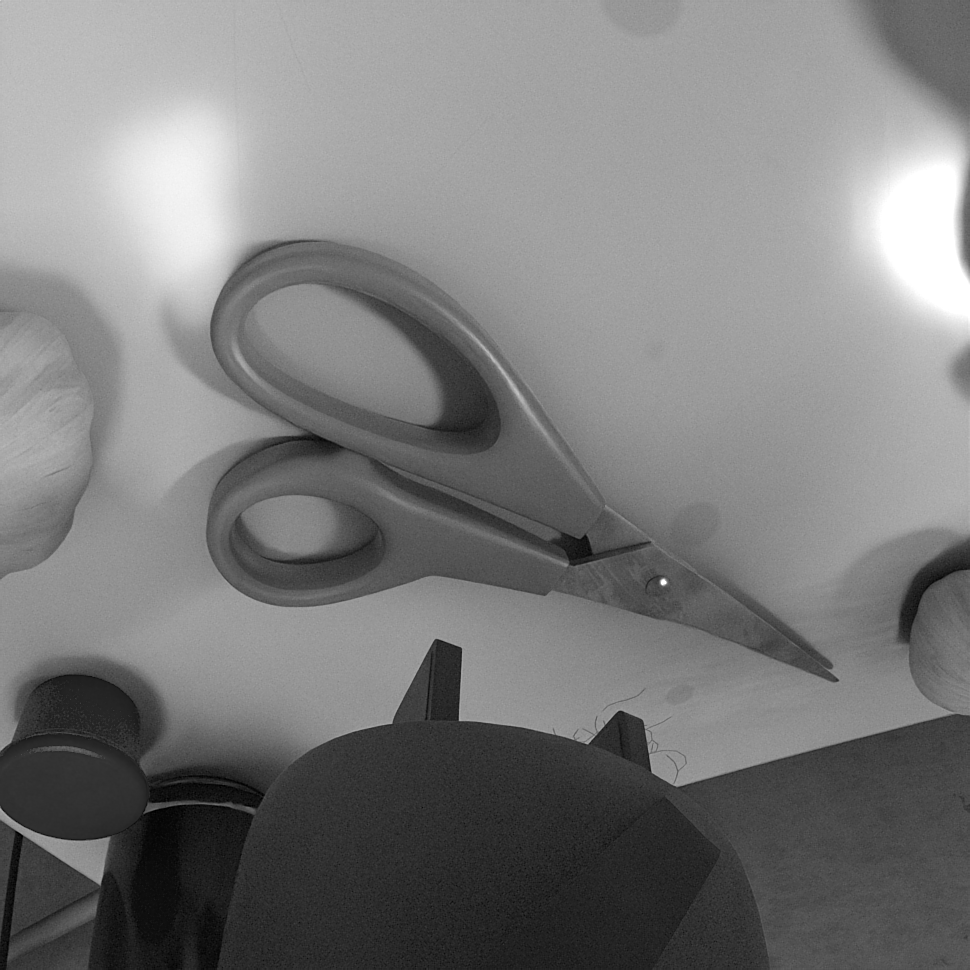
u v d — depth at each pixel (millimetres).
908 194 78
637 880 63
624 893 60
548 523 139
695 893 69
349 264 83
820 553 165
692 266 96
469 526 136
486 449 120
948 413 125
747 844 338
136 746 169
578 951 51
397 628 171
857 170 75
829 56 55
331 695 188
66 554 129
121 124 58
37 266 75
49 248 73
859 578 174
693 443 133
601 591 159
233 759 202
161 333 94
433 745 73
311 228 83
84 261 77
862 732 243
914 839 315
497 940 62
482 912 63
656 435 131
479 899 63
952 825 312
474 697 199
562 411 124
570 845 68
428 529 134
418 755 72
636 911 60
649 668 199
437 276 95
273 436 118
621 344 111
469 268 94
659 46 57
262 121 64
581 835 69
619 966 53
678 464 138
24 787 153
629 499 146
